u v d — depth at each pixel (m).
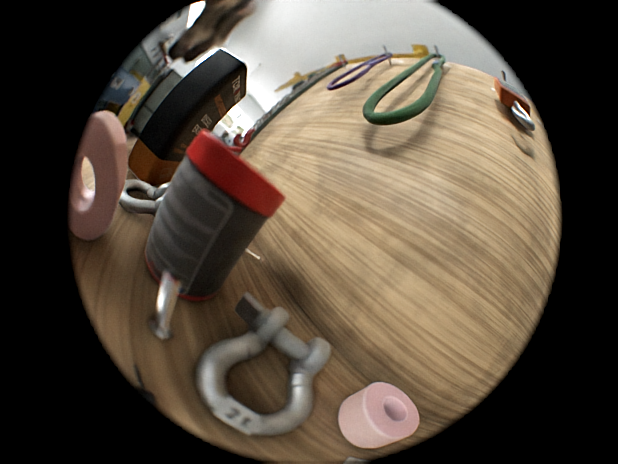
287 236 0.243
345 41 1.265
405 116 0.159
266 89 3.887
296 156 0.338
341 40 1.274
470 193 0.121
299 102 0.566
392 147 0.212
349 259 0.177
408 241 0.149
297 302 0.184
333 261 0.186
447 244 0.122
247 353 0.055
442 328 0.088
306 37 1.433
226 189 0.062
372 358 0.109
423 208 0.153
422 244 0.139
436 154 0.166
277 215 0.279
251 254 0.215
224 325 0.078
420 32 0.463
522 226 0.056
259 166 0.424
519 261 0.050
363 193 0.206
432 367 0.069
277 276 0.214
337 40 1.303
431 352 0.081
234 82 0.128
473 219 0.111
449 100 0.179
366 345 0.120
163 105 0.084
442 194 0.144
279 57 2.221
